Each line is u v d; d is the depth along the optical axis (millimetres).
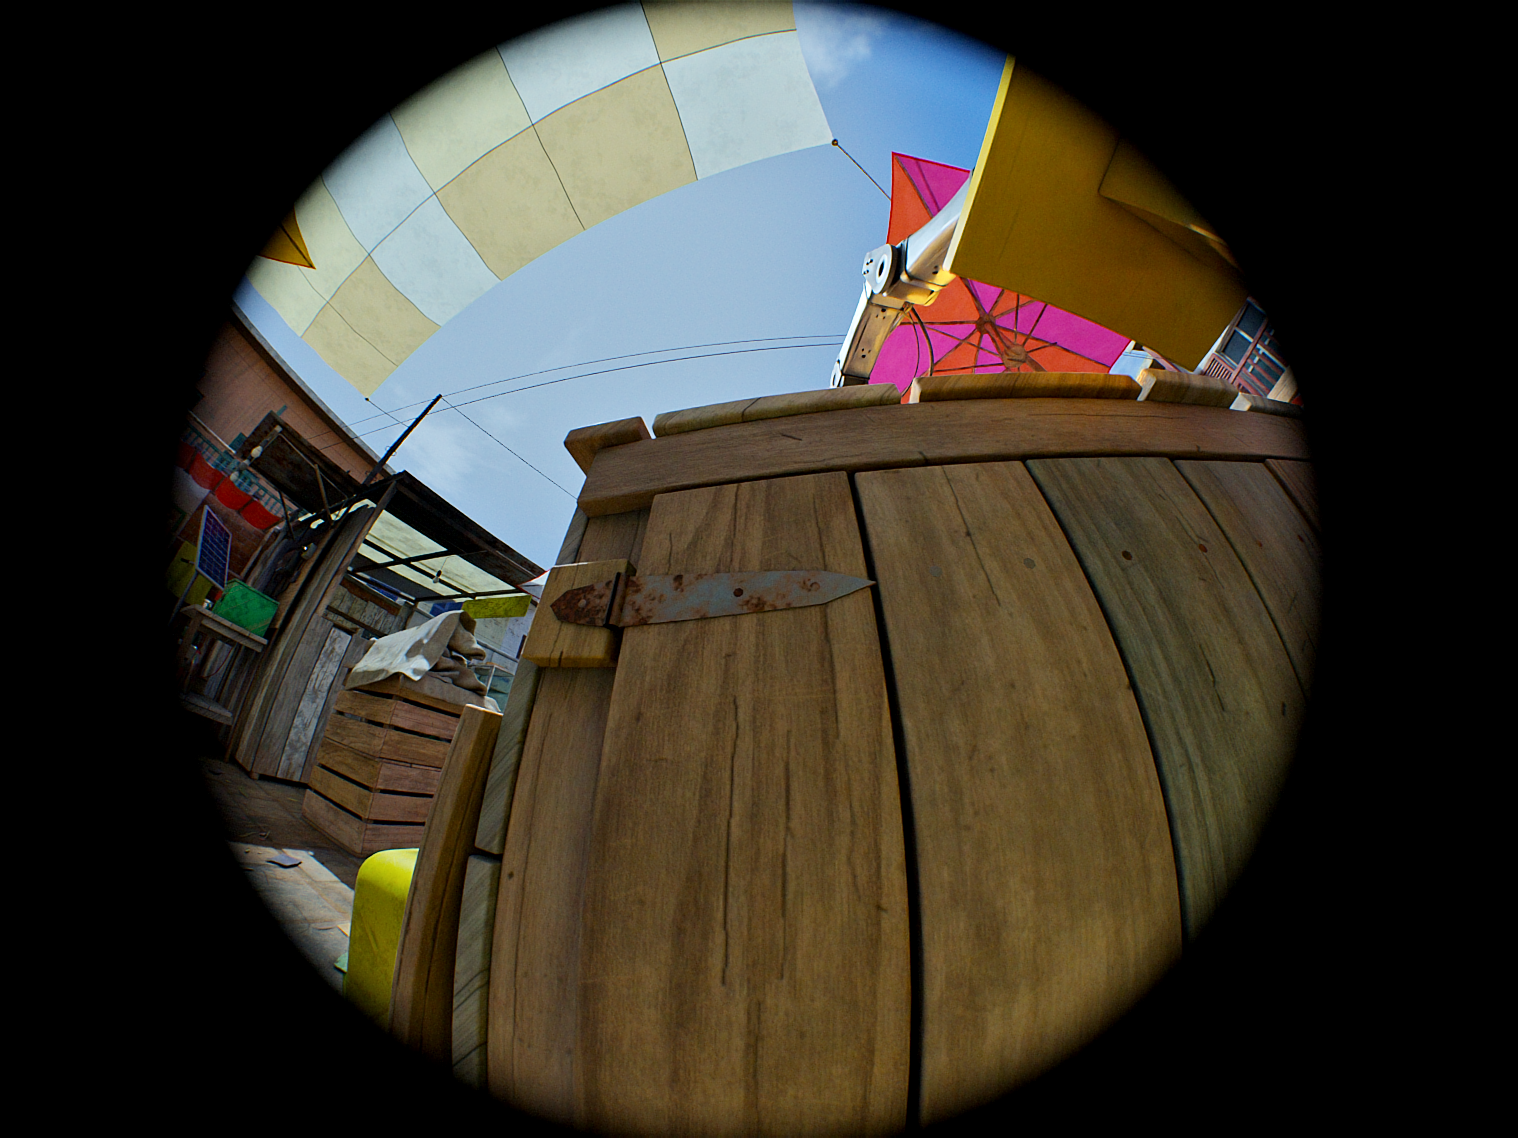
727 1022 78
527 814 144
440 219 1065
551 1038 87
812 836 108
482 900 120
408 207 976
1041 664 121
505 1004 95
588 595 182
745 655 149
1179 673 102
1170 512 140
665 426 250
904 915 89
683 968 90
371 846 860
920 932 87
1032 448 181
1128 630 118
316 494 2049
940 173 916
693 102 858
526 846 136
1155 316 135
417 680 1170
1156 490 148
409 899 113
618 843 117
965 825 100
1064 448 176
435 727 1271
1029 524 155
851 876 99
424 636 1363
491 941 113
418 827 1073
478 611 4165
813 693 135
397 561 3219
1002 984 69
